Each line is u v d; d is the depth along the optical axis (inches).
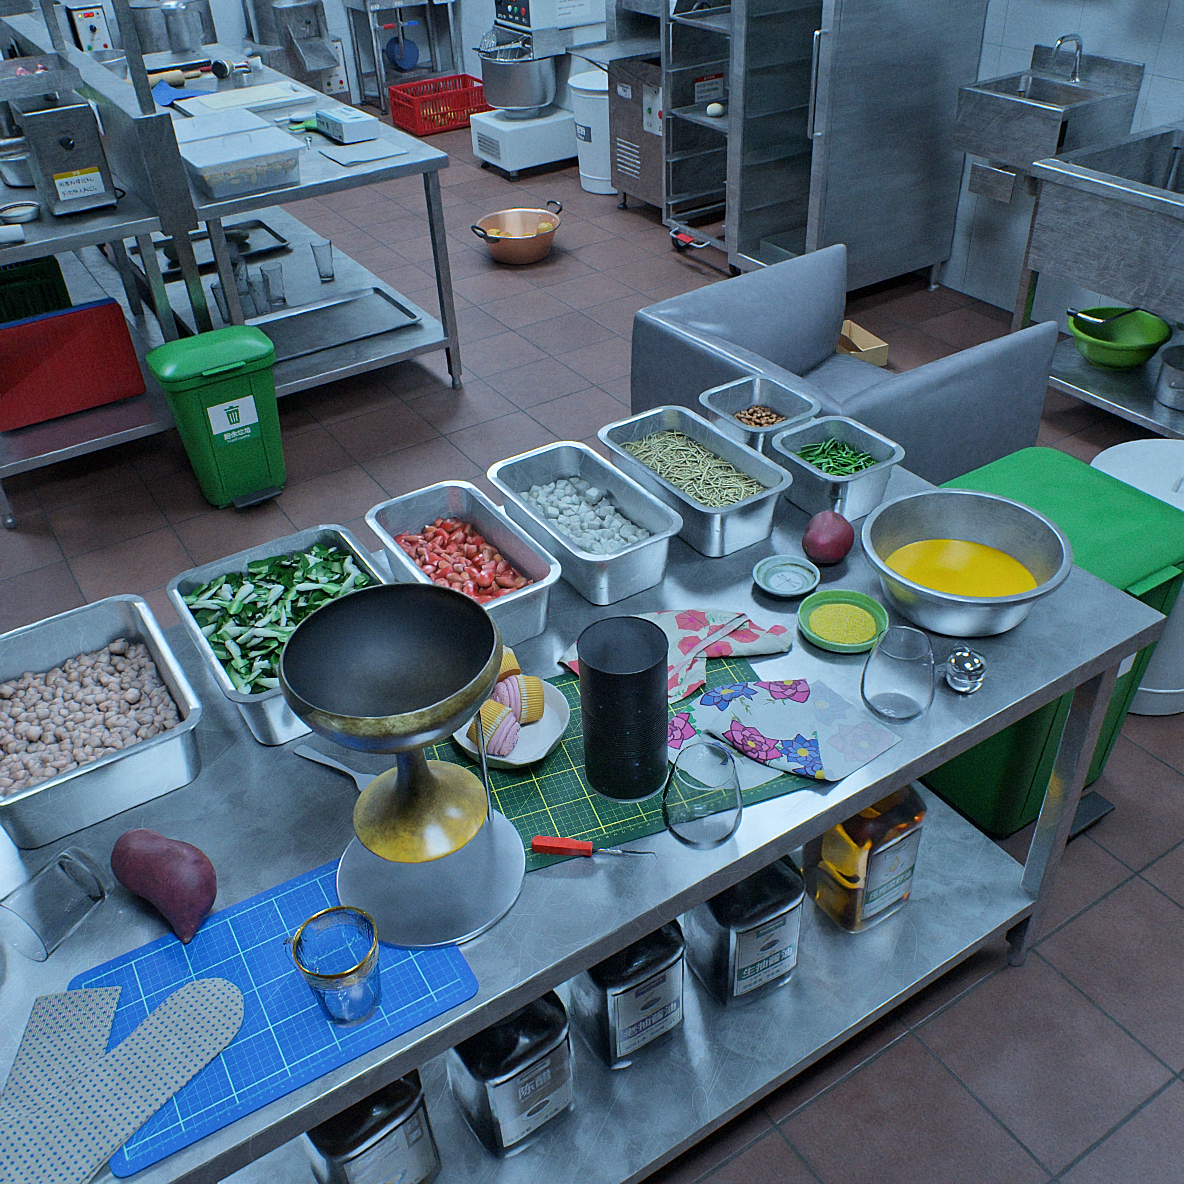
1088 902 84.50
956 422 96.44
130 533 131.26
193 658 62.15
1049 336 99.24
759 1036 68.32
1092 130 140.53
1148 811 91.29
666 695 49.97
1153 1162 69.06
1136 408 130.34
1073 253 126.79
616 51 191.68
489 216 199.01
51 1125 40.58
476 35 277.57
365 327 156.22
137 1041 43.18
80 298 169.78
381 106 280.02
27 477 142.83
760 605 63.79
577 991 66.08
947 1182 68.63
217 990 44.82
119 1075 42.08
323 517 132.26
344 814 52.46
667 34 176.35
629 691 48.03
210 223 128.62
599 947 46.72
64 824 51.48
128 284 168.99
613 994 62.57
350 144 144.15
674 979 64.75
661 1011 65.72
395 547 63.01
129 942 47.22
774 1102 73.13
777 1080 66.54
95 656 60.16
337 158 138.53
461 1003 44.19
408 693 44.49
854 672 58.89
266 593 61.35
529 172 237.66
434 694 44.29
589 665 47.92
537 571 62.49
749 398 78.36
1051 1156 69.61
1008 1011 77.60
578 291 184.21
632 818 51.35
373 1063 42.36
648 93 194.55
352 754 55.61
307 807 52.91
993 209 166.69
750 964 67.52
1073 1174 68.69
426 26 292.18
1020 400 100.93
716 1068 66.78
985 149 147.40
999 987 79.11
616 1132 63.95
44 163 120.74
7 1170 39.30
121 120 123.68
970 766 87.91
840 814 52.37
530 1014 59.02
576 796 52.58
